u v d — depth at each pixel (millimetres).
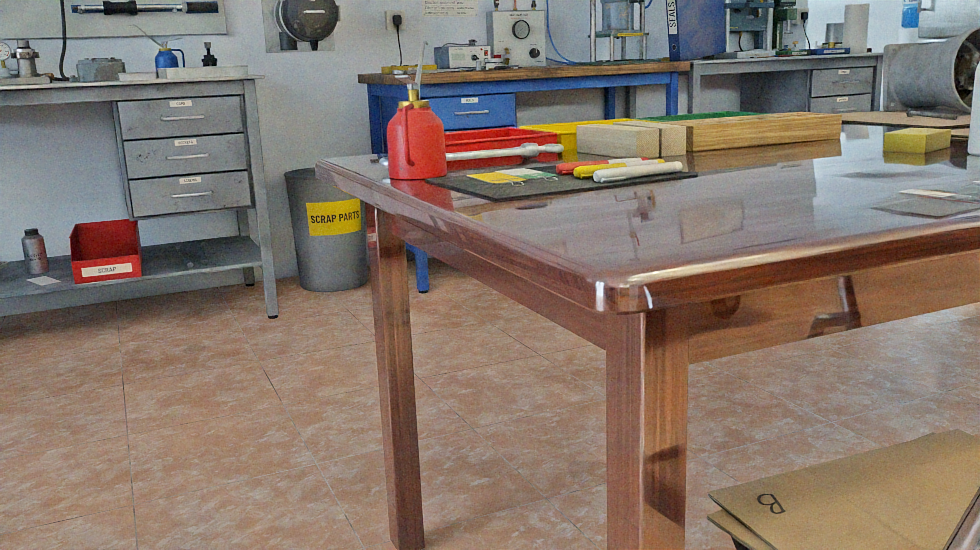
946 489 911
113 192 3402
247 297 3464
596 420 2181
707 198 953
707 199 946
